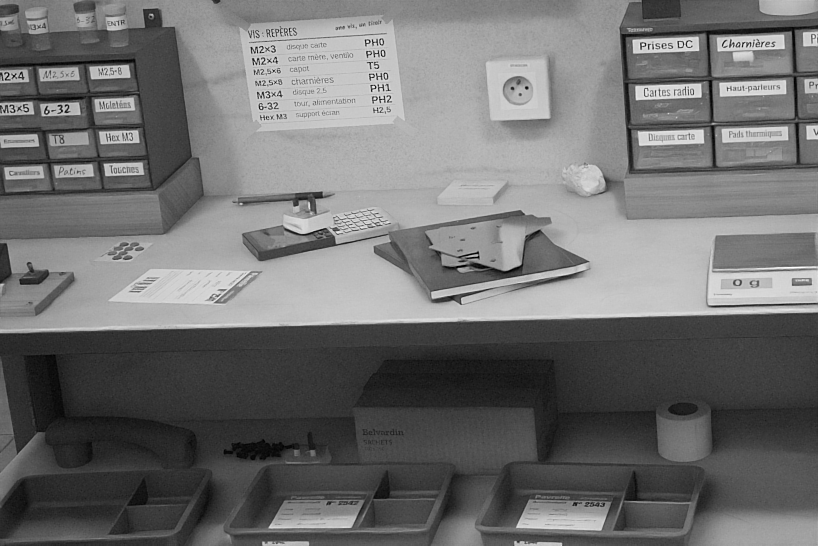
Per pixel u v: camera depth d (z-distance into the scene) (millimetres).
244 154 2374
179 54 2344
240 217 2284
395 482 2200
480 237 2065
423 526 2036
